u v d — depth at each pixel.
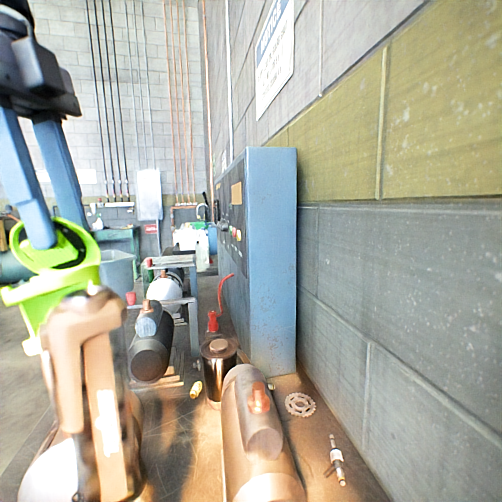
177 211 5.288
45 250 0.283
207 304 1.203
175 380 0.676
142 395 0.639
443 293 0.299
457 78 0.269
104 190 4.936
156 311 0.668
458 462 0.293
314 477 0.437
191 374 0.712
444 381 0.304
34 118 0.288
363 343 0.452
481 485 0.269
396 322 0.373
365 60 0.412
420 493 0.348
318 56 0.550
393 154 0.360
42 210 0.256
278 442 0.322
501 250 0.240
